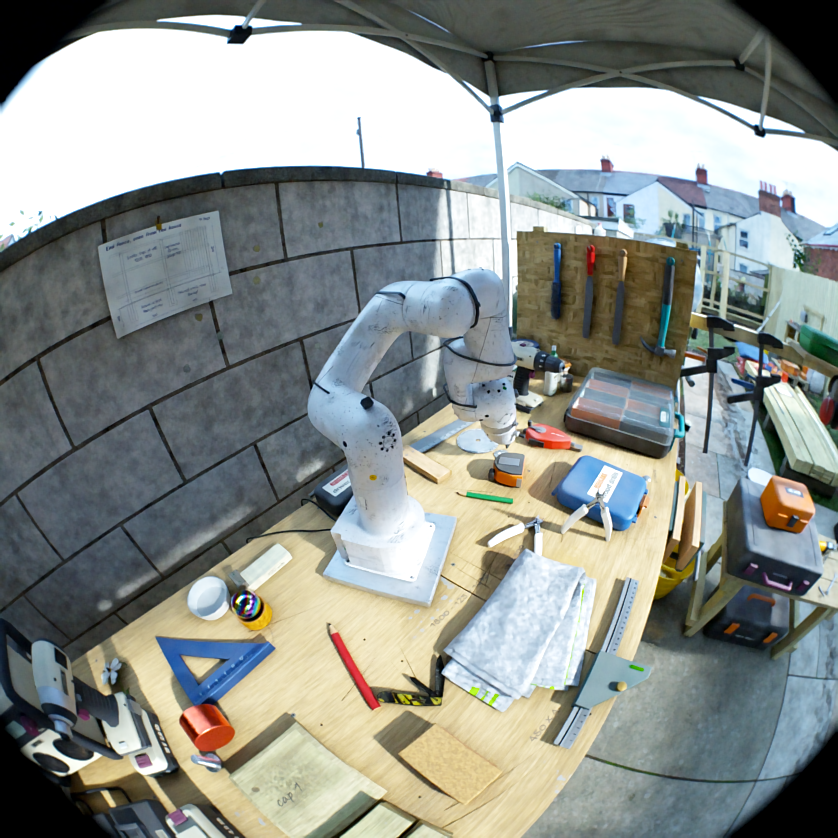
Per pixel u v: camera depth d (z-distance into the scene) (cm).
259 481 87.1
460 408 60.8
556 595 41.1
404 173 92.9
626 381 93.4
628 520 50.6
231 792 15.7
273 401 85.0
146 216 43.5
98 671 24.5
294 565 53.4
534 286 109.4
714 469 169.2
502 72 73.2
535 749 23.7
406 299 44.9
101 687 21.9
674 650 82.9
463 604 45.4
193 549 72.9
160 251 48.5
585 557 49.4
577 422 80.0
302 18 28.3
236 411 76.8
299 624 42.9
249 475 84.1
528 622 38.3
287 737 24.9
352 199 83.3
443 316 41.5
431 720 29.5
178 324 58.7
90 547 47.1
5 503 26.0
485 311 47.7
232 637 39.3
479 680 33.1
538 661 32.7
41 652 10.0
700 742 40.6
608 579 44.6
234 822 10.9
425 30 50.1
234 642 38.6
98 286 40.4
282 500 95.7
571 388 102.4
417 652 38.8
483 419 62.5
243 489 83.3
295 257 77.1
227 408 74.5
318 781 19.8
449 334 43.6
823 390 219.4
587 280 93.4
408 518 49.4
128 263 43.6
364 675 35.8
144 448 58.3
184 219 49.9
